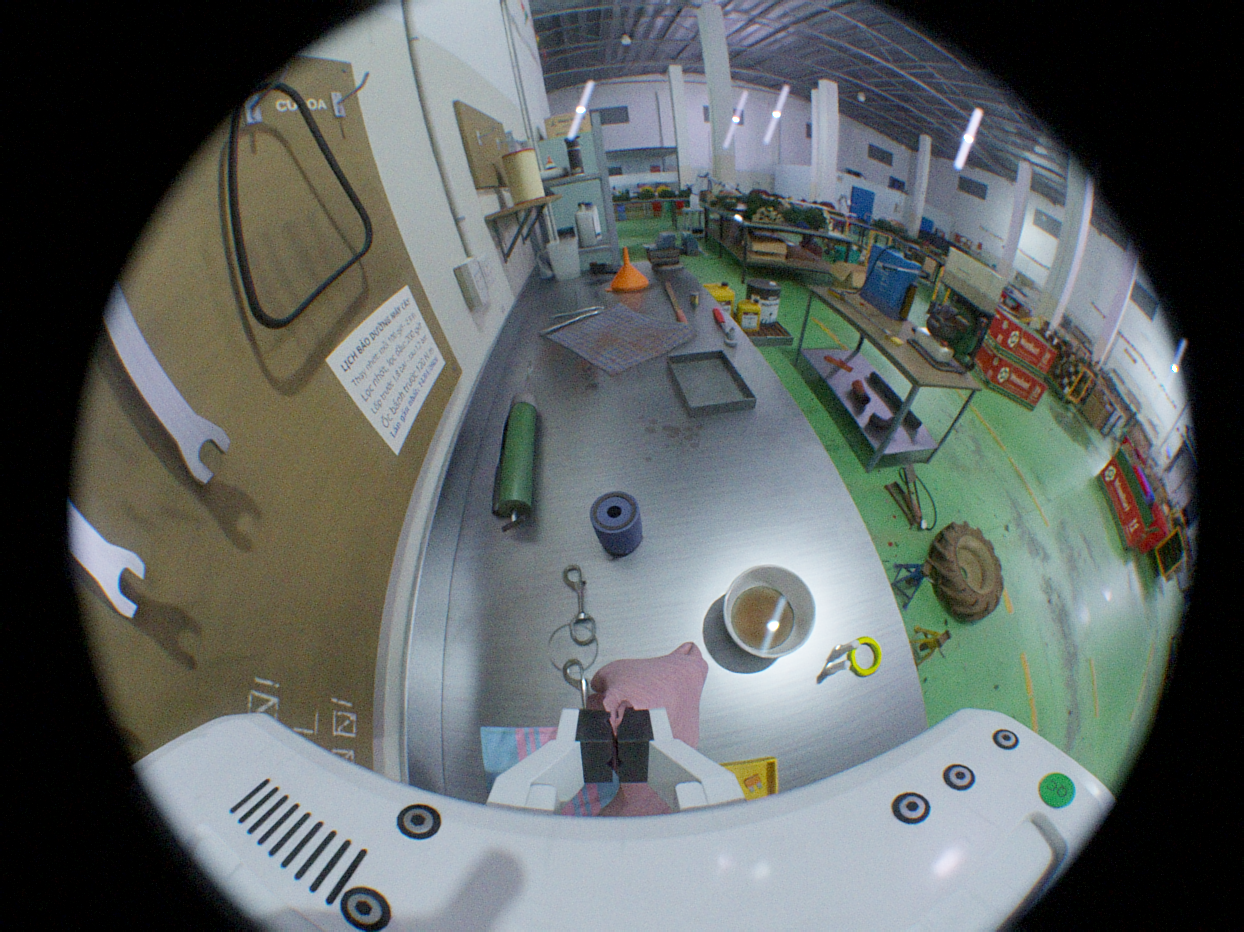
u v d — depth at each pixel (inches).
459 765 12.21
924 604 42.99
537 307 42.29
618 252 51.12
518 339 36.21
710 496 20.09
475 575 18.68
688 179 350.69
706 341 30.78
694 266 145.66
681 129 269.39
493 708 14.12
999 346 60.05
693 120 342.51
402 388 14.94
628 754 2.73
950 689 33.05
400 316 14.08
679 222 256.28
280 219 3.67
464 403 24.07
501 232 31.90
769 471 20.69
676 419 24.29
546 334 35.76
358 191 7.30
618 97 290.60
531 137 42.02
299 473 7.96
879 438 57.59
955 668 34.77
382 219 10.16
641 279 41.25
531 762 2.26
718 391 25.57
